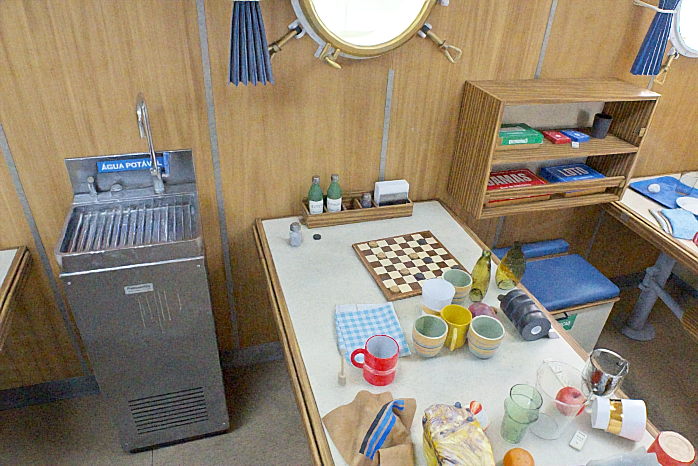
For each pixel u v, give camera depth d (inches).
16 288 54.22
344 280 57.92
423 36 61.31
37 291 64.47
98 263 49.66
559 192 72.18
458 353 48.84
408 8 57.66
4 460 65.83
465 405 41.58
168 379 61.29
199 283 54.90
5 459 65.97
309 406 42.51
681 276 107.92
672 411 79.48
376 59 61.92
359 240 65.44
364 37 57.94
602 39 70.77
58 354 70.95
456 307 50.00
